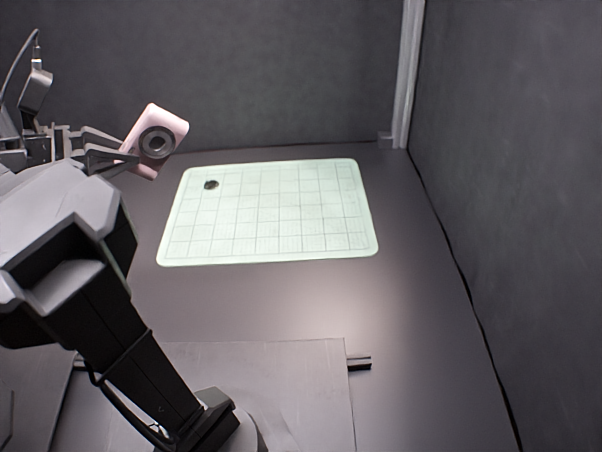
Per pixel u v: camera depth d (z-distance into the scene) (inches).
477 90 23.18
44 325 5.71
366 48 34.74
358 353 23.98
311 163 39.50
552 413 16.01
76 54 32.81
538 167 17.16
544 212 17.09
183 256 30.58
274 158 40.68
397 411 20.96
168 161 41.44
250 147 42.53
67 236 6.37
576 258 14.60
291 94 38.24
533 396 17.95
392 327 25.26
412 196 35.27
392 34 33.71
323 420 19.88
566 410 14.86
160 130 17.36
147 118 16.78
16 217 6.49
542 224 17.36
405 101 37.58
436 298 26.78
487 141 22.62
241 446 16.06
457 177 28.25
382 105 39.48
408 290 27.46
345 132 41.63
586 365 13.77
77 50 32.52
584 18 11.95
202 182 37.90
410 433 19.90
